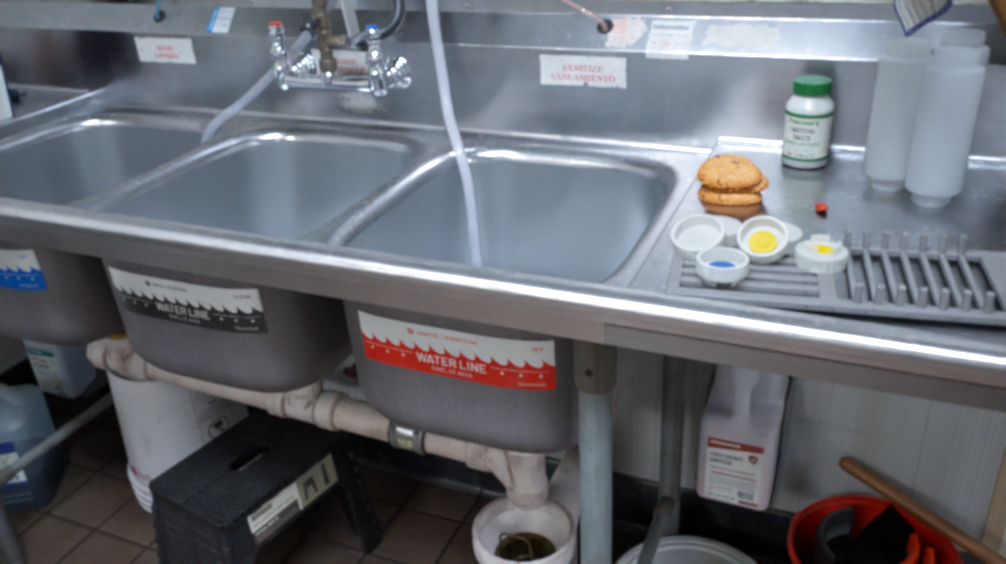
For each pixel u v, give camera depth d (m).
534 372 1.080
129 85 1.862
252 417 1.822
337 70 1.633
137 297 1.316
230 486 1.630
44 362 2.180
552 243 1.541
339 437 1.747
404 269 0.941
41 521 2.027
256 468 1.673
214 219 1.623
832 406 1.583
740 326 0.805
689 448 1.752
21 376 2.403
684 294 0.928
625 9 1.412
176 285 1.264
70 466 2.204
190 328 1.301
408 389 1.175
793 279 0.944
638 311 0.841
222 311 1.254
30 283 1.424
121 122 1.841
